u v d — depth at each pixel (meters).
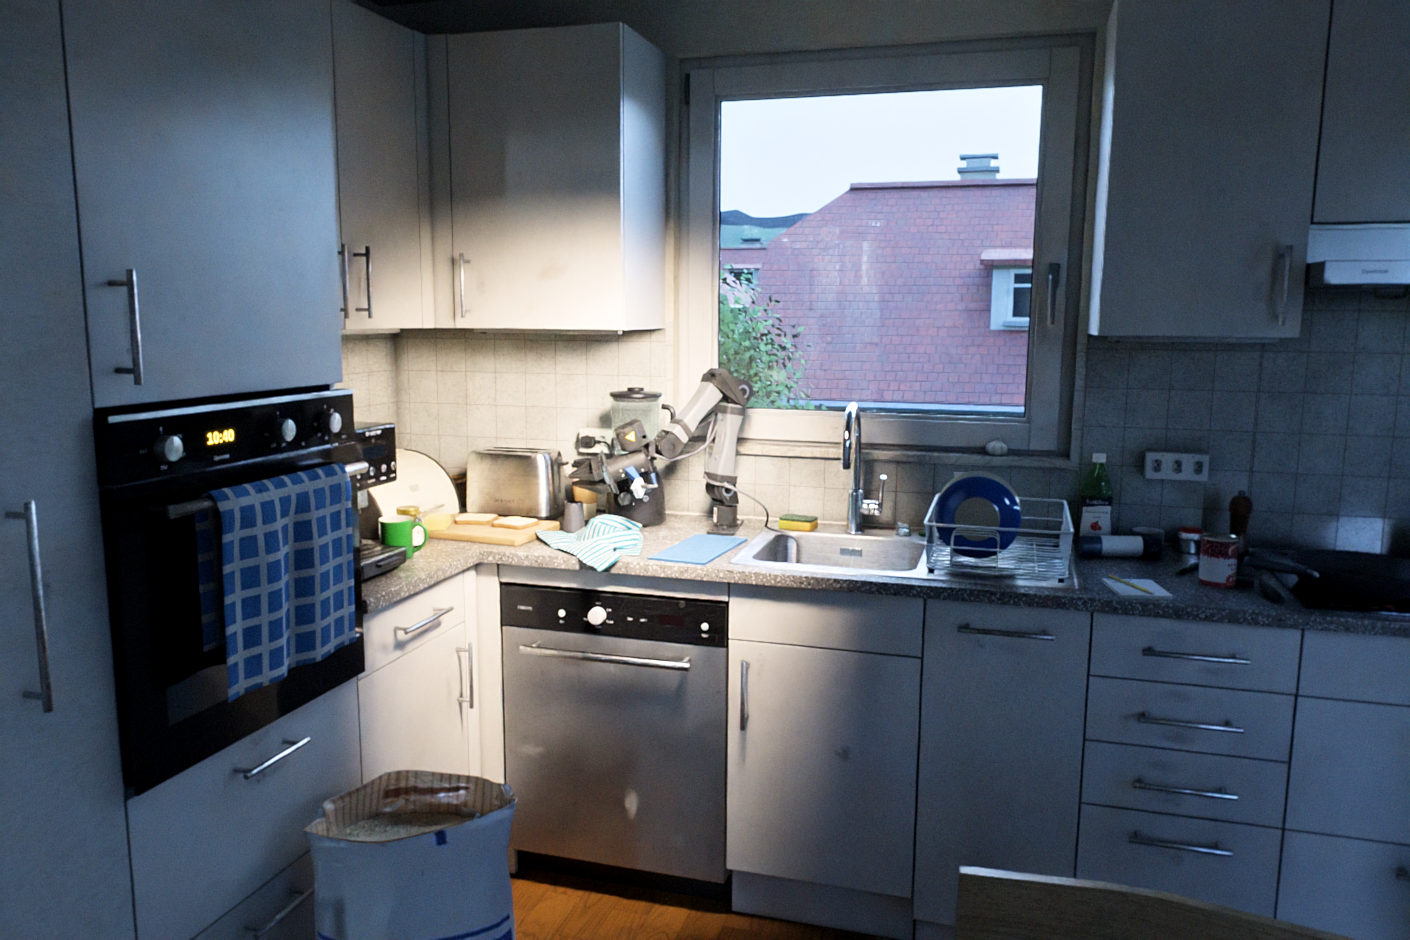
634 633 2.557
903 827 2.428
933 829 2.409
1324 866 2.179
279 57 1.865
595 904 2.688
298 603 1.851
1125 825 2.283
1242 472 2.647
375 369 3.195
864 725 2.420
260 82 1.822
